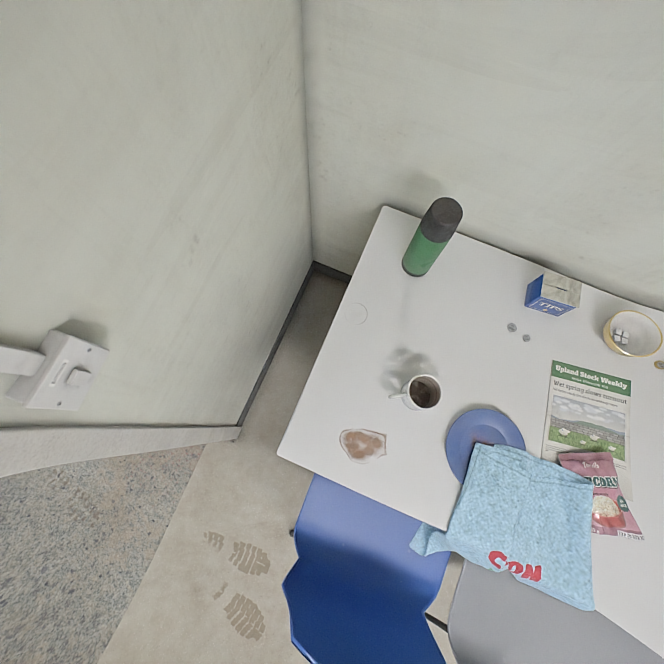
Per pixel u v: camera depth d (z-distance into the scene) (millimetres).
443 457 920
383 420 940
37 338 405
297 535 1098
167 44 420
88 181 388
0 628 1465
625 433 935
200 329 823
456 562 1508
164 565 1492
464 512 870
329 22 681
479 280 1040
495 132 750
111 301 503
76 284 429
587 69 602
